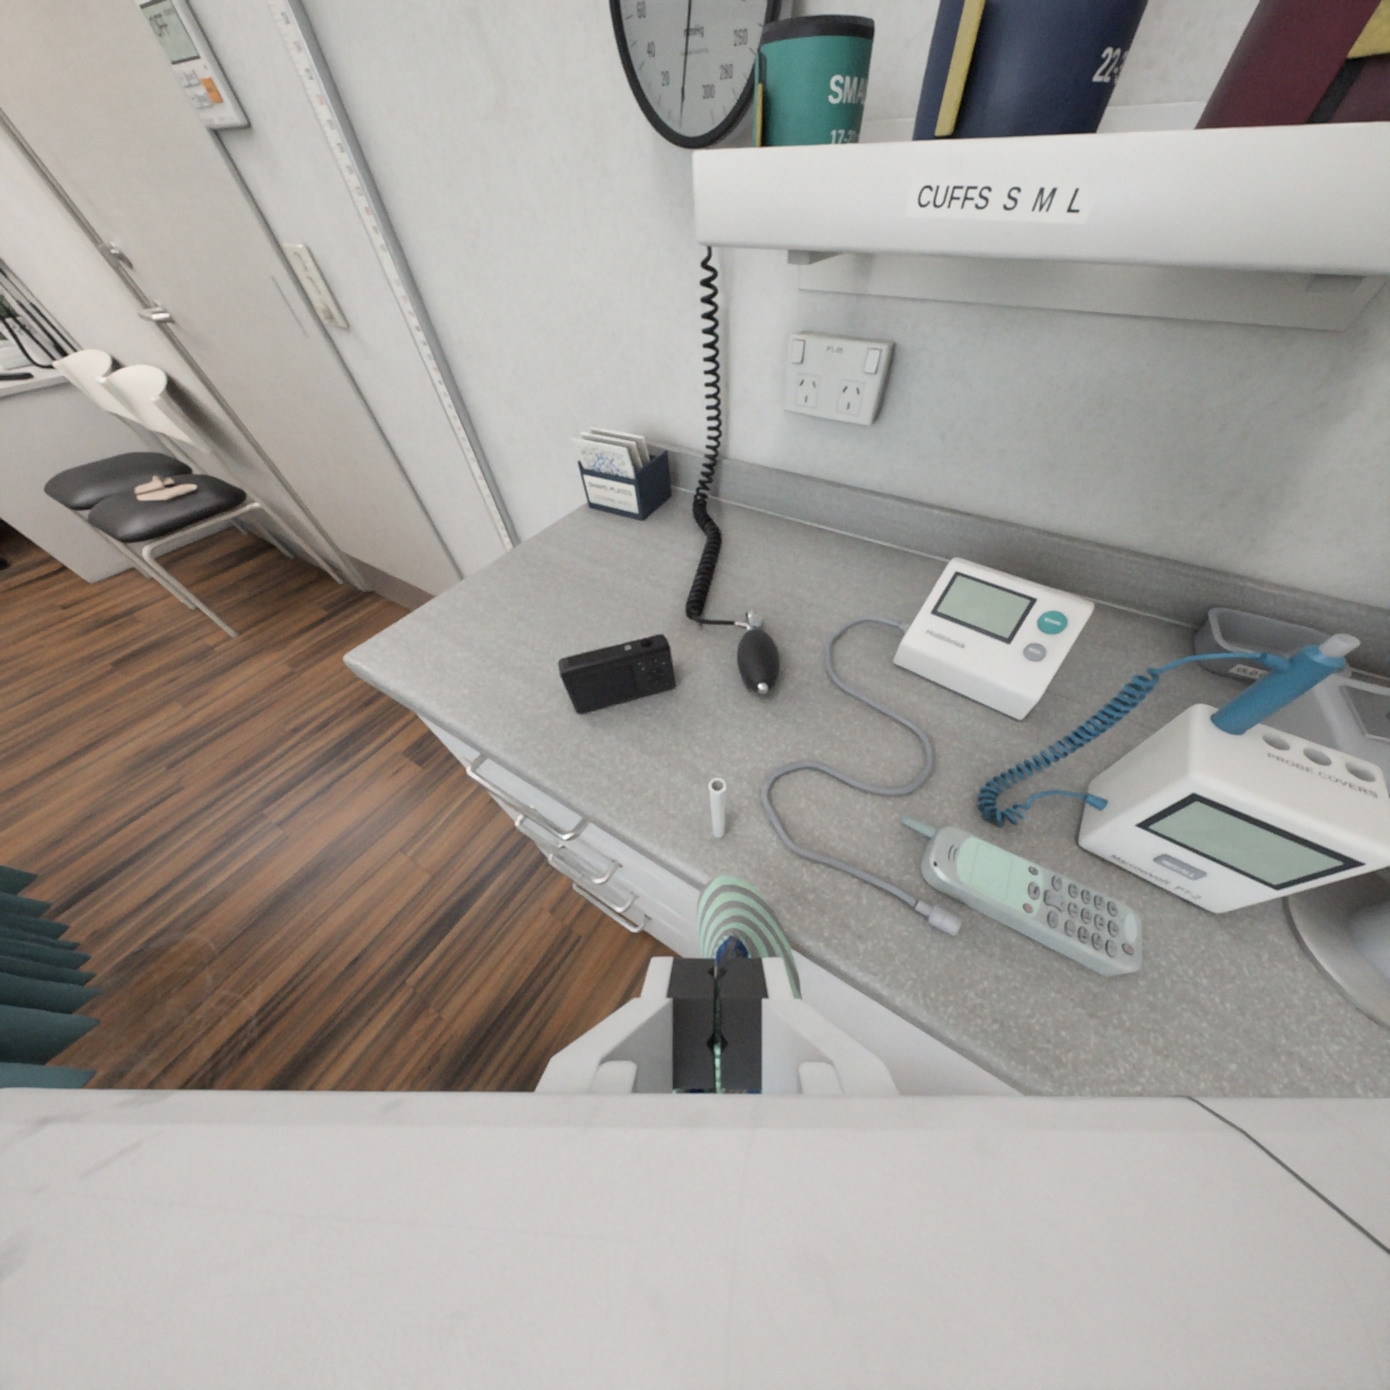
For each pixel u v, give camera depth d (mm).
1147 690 277
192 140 790
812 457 604
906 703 436
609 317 617
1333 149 192
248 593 2087
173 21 631
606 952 1106
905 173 258
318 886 1222
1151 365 395
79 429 1963
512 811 788
